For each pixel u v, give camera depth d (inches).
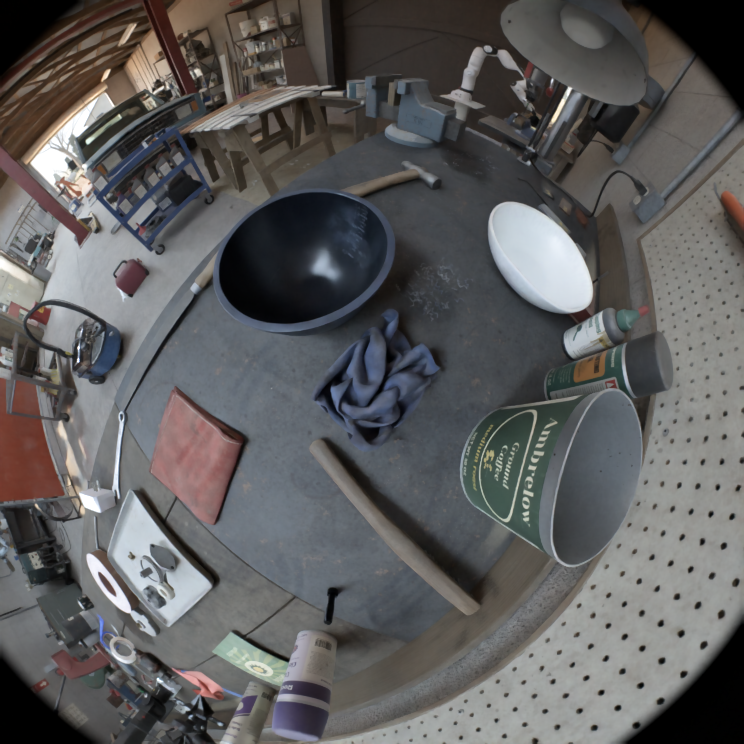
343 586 9.08
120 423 10.67
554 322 12.22
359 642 7.85
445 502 10.15
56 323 54.31
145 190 35.77
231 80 69.19
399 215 13.84
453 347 11.83
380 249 9.15
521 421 7.46
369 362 9.41
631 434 4.68
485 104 55.35
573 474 7.79
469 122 71.52
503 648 4.08
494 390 11.33
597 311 12.53
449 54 34.69
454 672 4.26
